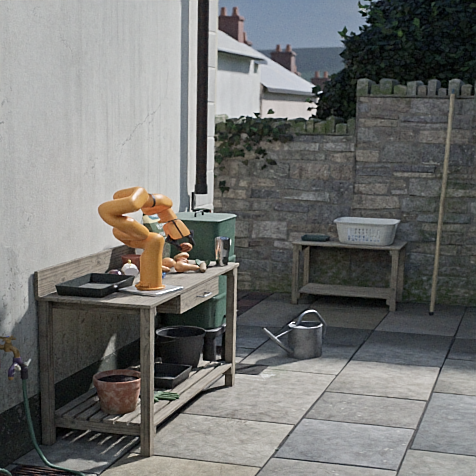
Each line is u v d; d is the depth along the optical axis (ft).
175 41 17.277
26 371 12.472
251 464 13.114
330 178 24.526
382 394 16.489
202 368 16.411
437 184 23.845
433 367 18.317
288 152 24.636
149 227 15.664
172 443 13.875
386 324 21.941
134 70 15.695
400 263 24.290
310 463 13.196
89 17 14.015
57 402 14.127
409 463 13.268
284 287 25.475
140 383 13.086
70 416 13.654
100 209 12.806
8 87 12.093
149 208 13.864
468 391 16.784
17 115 12.359
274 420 14.989
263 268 25.513
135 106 15.863
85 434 14.169
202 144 18.347
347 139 24.184
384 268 24.674
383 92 23.738
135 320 16.686
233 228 17.757
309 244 23.539
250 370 17.812
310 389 16.705
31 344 13.253
